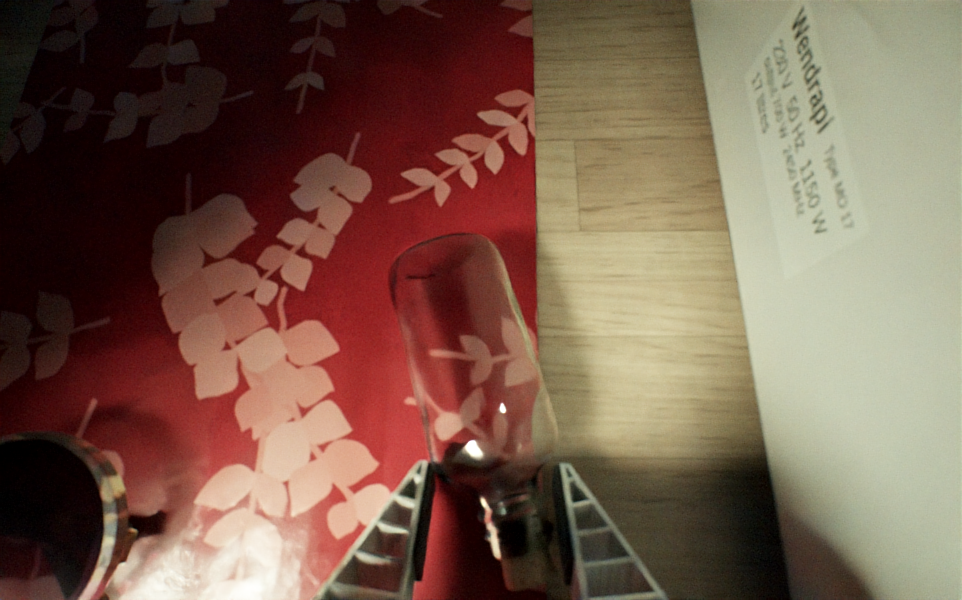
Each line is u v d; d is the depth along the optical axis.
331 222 0.190
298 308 0.179
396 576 0.122
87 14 0.229
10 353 0.178
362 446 0.165
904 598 0.096
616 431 0.165
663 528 0.155
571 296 0.180
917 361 0.093
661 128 0.202
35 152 0.206
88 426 0.170
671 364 0.171
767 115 0.142
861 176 0.107
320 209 0.191
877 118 0.102
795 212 0.129
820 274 0.120
